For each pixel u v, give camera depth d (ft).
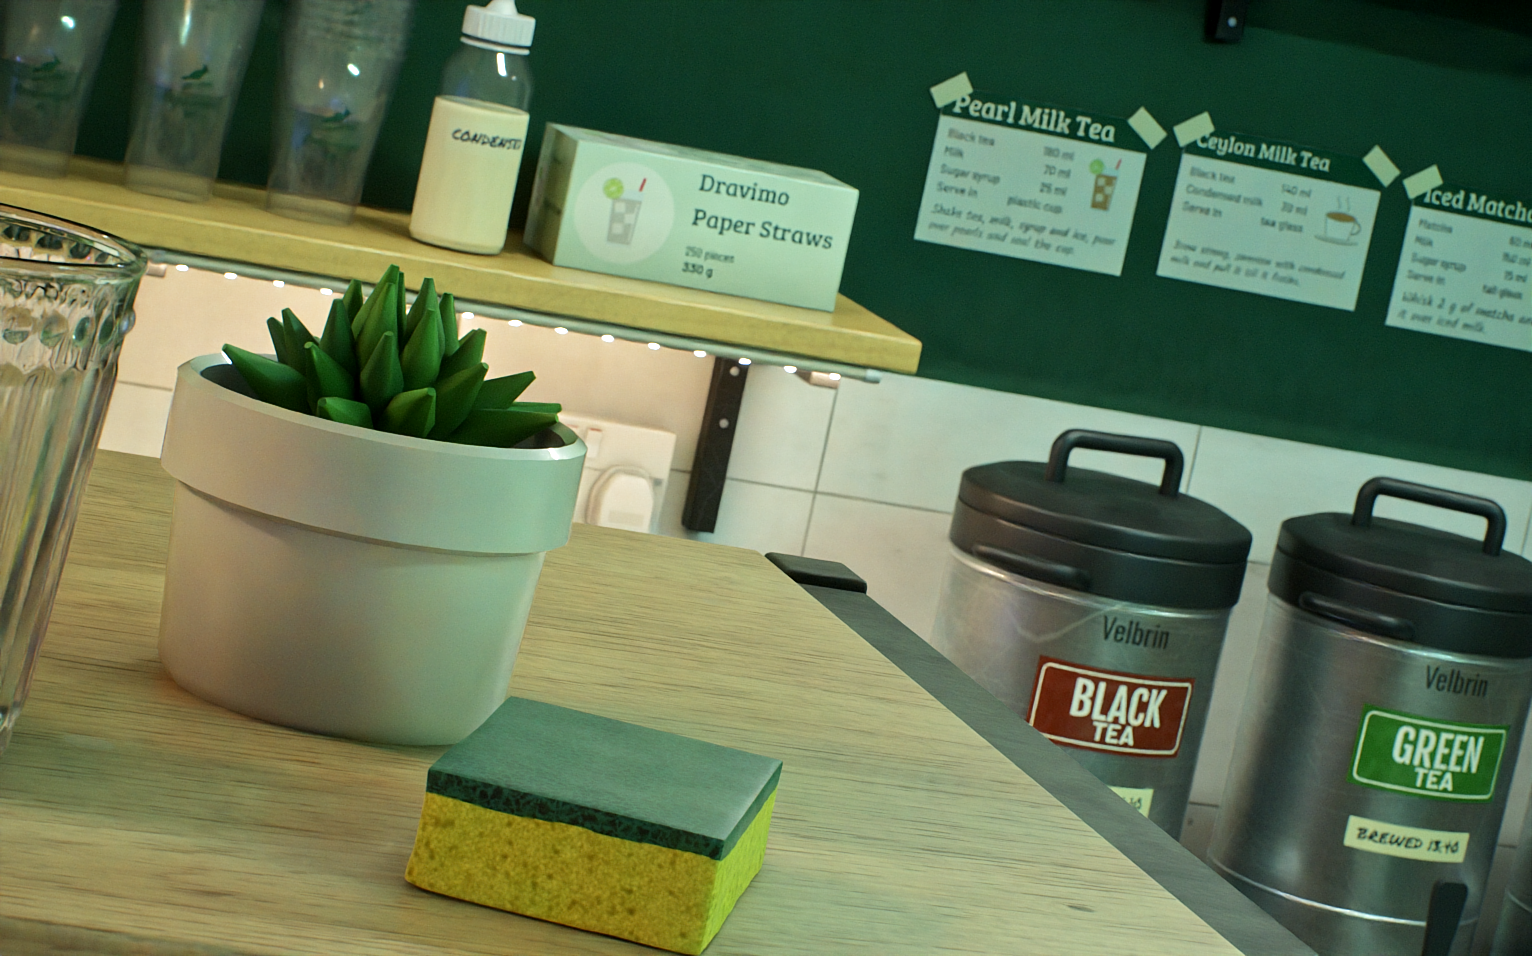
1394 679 10.673
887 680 3.707
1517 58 11.605
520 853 2.743
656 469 11.096
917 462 11.397
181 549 3.138
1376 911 10.765
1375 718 10.692
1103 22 11.277
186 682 3.140
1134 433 11.541
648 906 2.735
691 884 2.729
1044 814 3.333
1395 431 11.739
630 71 10.976
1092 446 10.627
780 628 3.832
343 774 3.007
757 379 11.235
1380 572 10.647
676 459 11.223
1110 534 10.367
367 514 3.048
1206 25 11.353
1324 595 10.732
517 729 2.896
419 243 10.305
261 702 3.099
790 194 10.534
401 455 3.044
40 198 9.813
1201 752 11.788
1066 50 11.267
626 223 10.442
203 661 3.119
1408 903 10.777
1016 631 10.463
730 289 10.545
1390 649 10.664
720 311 10.291
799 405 11.280
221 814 2.837
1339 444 11.704
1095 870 3.188
